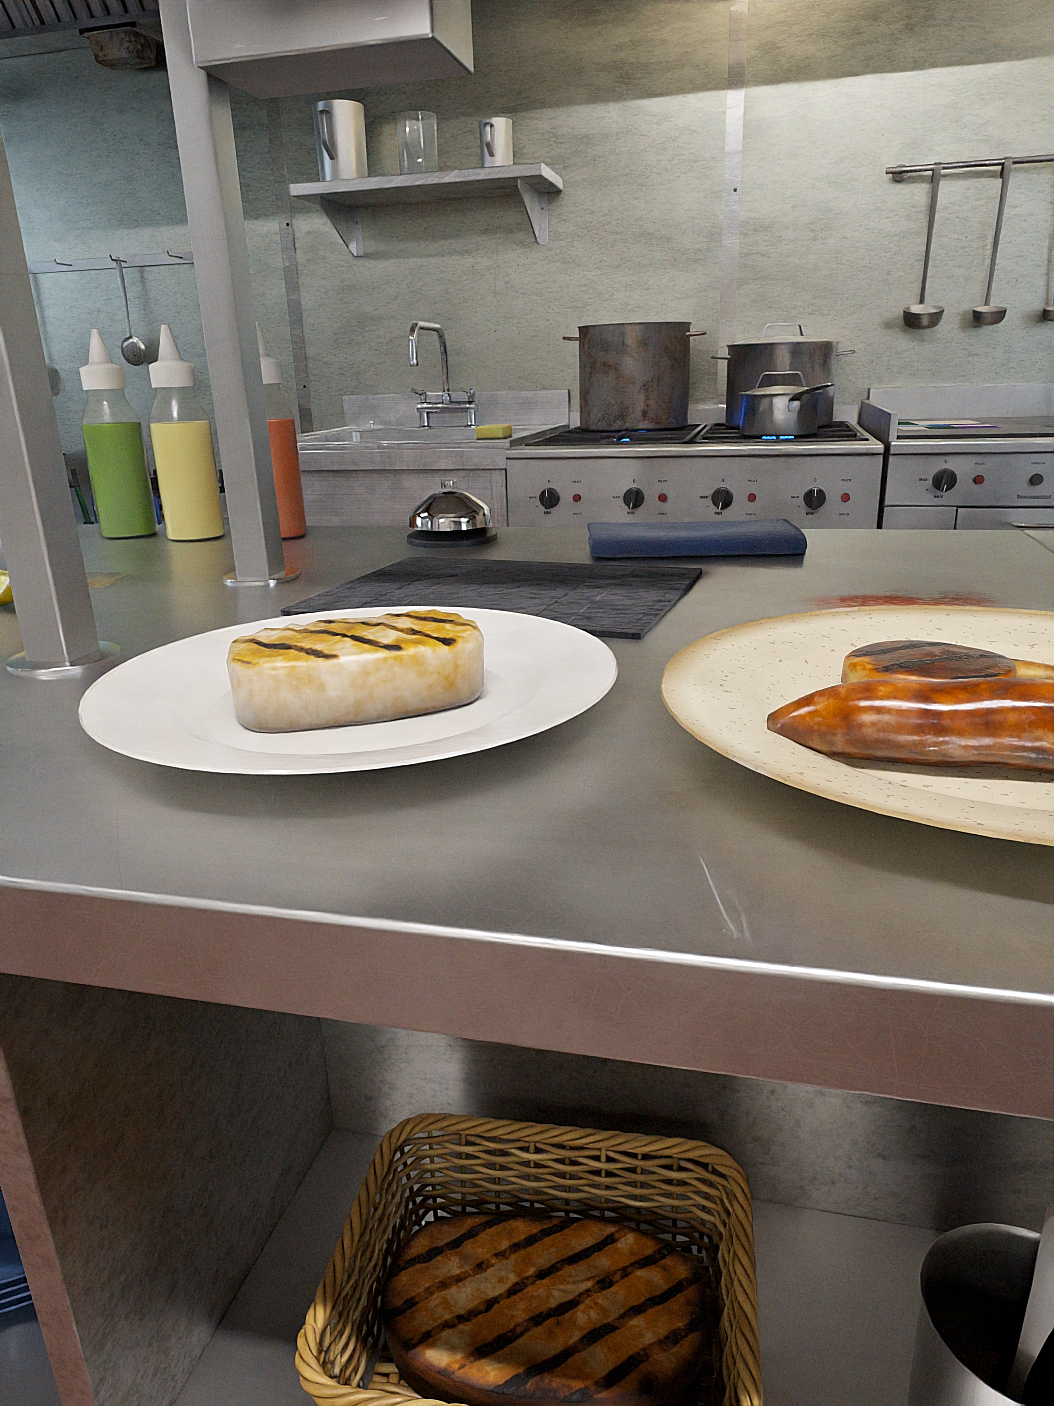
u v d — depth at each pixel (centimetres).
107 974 32.3
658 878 30.7
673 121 250.5
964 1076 25.7
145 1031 47.3
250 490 75.2
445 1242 55.7
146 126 284.0
